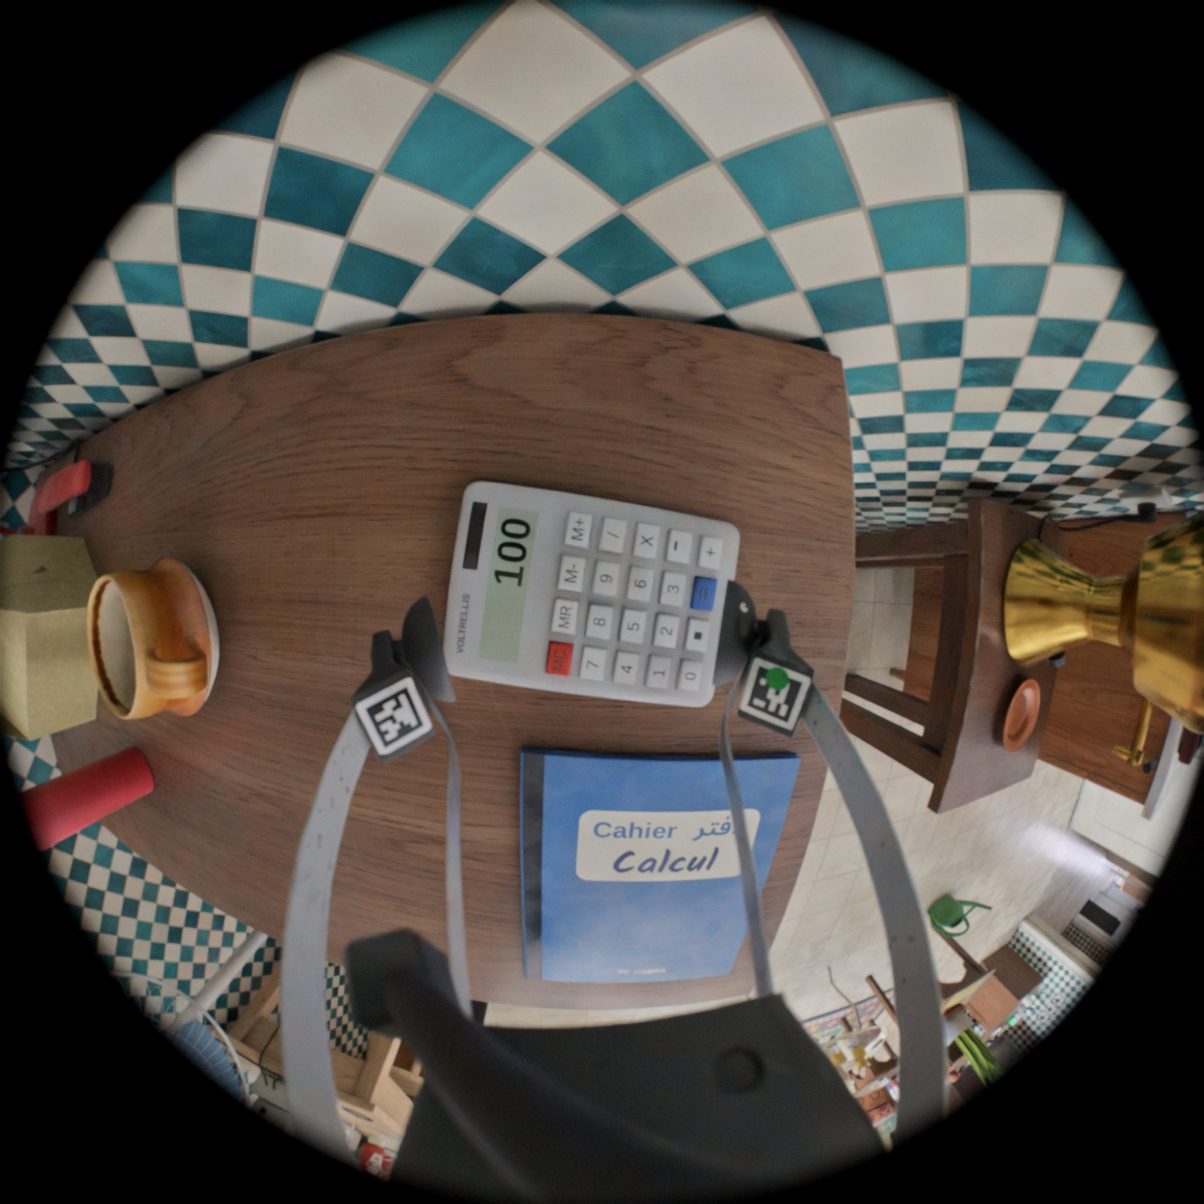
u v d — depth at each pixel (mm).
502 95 58
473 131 72
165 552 190
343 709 205
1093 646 340
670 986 231
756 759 210
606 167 96
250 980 475
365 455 195
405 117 58
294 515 196
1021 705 377
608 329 196
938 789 396
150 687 120
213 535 193
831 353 215
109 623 135
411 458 197
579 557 186
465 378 195
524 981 225
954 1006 653
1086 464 210
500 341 194
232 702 201
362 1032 826
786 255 136
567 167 96
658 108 65
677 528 191
